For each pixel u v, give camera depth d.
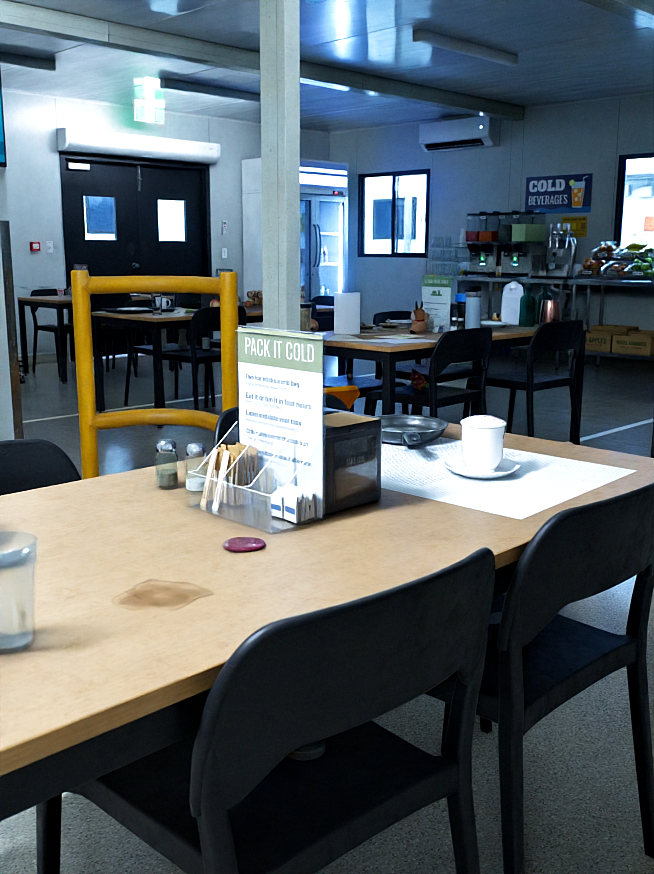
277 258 3.639
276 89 3.506
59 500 1.559
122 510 1.501
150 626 1.038
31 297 8.263
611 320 9.217
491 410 6.688
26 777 0.812
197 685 0.928
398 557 1.276
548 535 1.305
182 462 1.843
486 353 4.568
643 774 1.721
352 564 1.247
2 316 4.531
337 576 1.200
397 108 9.746
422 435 1.988
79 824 1.843
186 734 0.939
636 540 1.454
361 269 11.606
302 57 7.204
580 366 5.367
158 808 1.157
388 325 4.927
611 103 8.894
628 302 9.058
